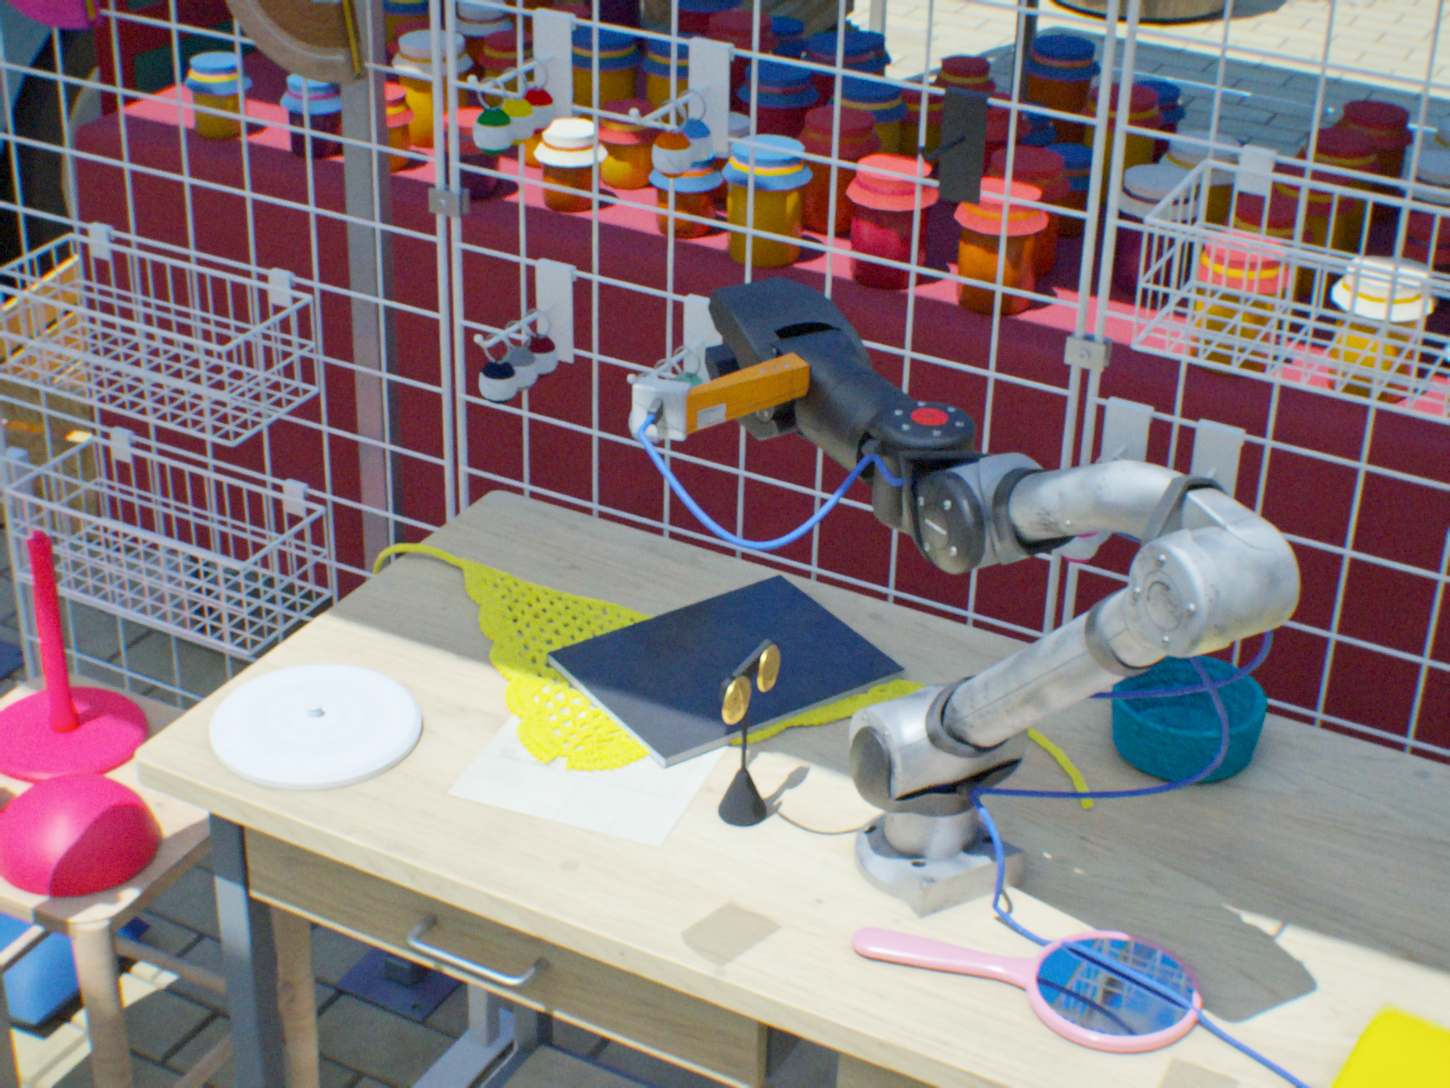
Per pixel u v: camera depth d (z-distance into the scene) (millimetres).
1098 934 1598
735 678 1646
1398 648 2372
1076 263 2649
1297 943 1612
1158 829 1724
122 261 3002
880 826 1682
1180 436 2393
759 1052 1627
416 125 2903
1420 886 1670
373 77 2102
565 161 2702
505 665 1885
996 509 1468
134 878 2112
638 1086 2312
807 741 1812
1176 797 1759
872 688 1871
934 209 2781
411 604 1973
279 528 3060
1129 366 2414
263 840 1783
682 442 2694
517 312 2734
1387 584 2349
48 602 2215
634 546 2068
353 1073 2573
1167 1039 1511
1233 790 1769
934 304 2538
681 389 1569
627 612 1965
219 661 3293
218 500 3102
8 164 3900
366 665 1889
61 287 2364
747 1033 1619
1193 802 1754
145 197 2942
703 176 2646
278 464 3012
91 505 3527
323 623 1943
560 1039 2631
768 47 2978
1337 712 2434
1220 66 1719
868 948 1582
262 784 1741
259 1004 1881
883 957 1580
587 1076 2323
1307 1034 1530
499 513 2114
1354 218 2673
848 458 1596
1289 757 1809
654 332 2652
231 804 1735
